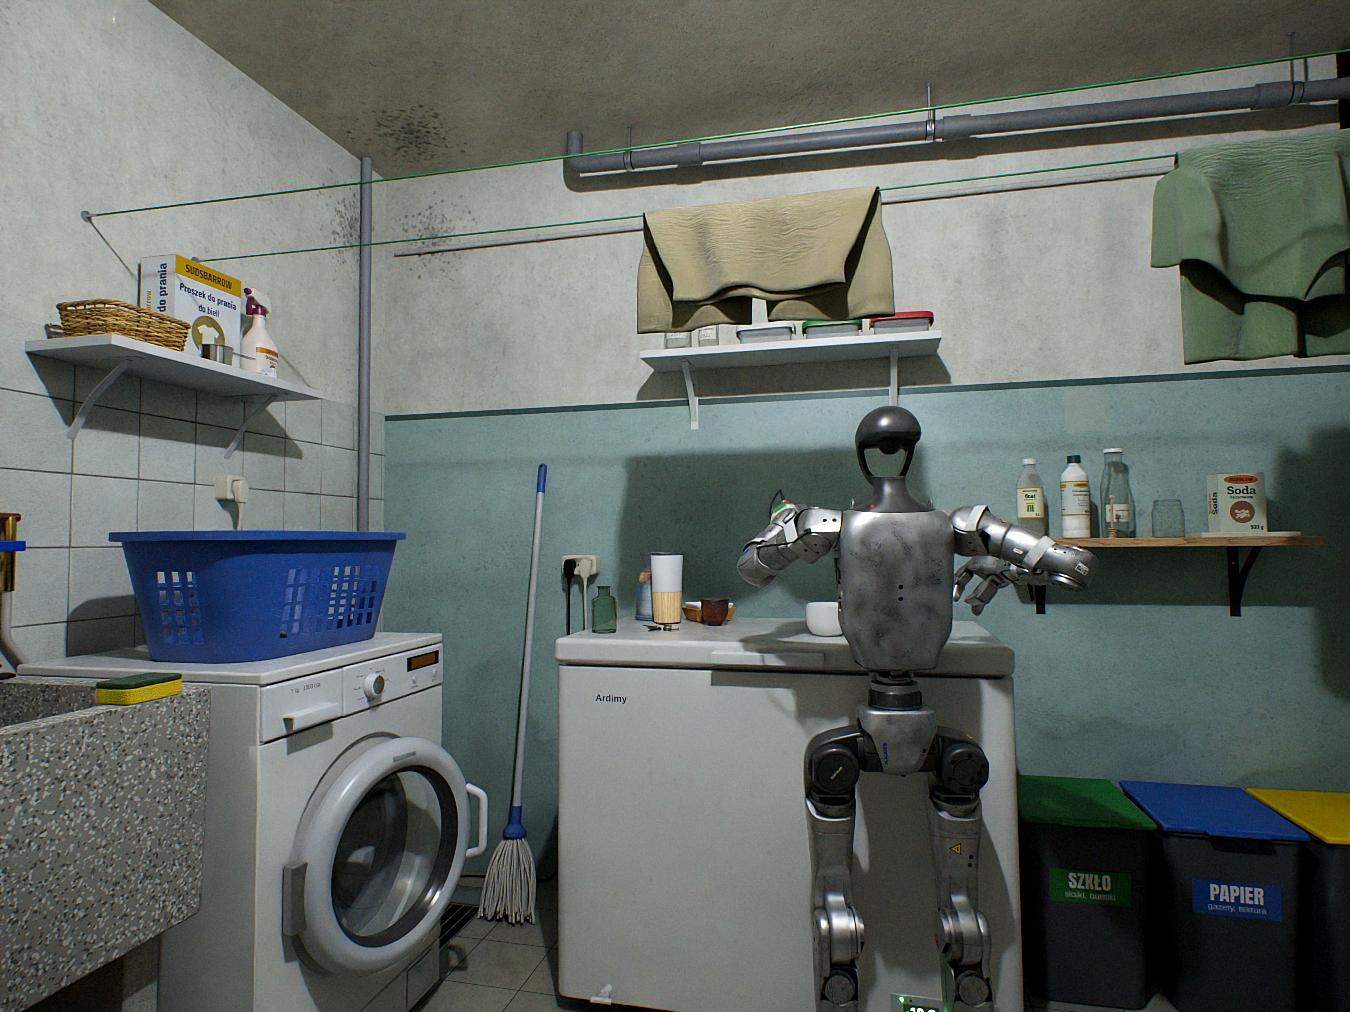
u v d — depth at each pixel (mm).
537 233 2586
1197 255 1349
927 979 1584
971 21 1922
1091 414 2162
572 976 1761
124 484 1734
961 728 1591
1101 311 2168
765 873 1670
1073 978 1788
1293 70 1975
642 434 2467
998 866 1563
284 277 2239
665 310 1660
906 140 2195
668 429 2448
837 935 1378
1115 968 1768
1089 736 2126
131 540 1450
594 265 2533
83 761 1067
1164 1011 1758
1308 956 1767
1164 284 2134
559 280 2560
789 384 2365
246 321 2097
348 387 2508
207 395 1960
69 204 1632
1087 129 2198
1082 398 2169
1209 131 2125
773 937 1660
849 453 2313
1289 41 1981
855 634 1392
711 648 1716
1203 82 2134
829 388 2336
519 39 1975
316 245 2374
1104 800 1905
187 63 1928
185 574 1453
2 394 1492
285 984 1389
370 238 2562
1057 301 2196
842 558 1408
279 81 2145
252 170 2129
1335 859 1668
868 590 1386
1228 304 1399
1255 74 2105
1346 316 1362
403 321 2691
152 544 1463
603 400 2504
